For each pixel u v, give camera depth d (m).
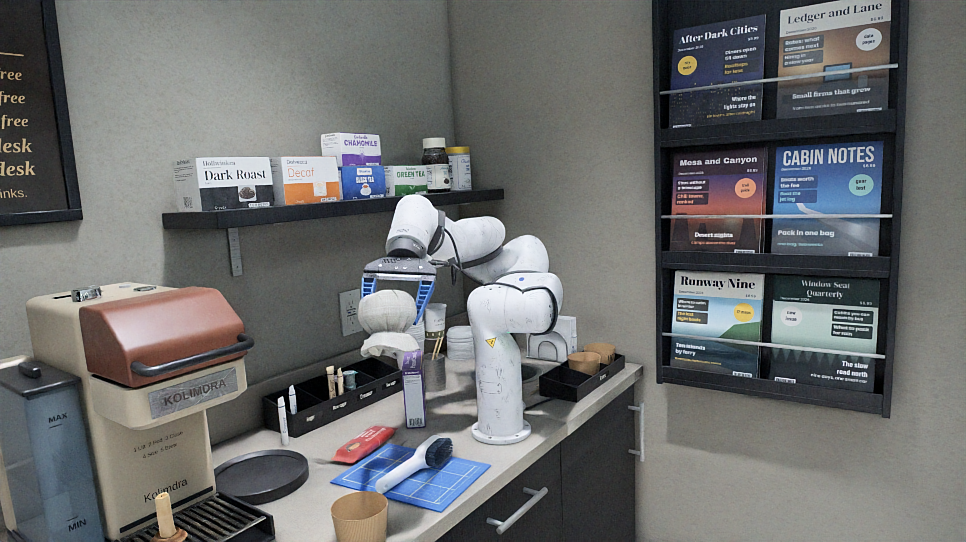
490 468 1.112
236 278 1.325
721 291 1.481
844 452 1.400
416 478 1.082
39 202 1.002
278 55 1.385
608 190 1.651
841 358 1.324
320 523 0.956
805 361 1.366
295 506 1.012
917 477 1.318
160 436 0.904
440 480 1.071
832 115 1.242
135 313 0.782
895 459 1.339
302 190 1.266
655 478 1.697
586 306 1.745
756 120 1.343
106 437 0.841
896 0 1.200
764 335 1.453
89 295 0.855
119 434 0.855
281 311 1.425
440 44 1.853
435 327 1.711
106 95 1.089
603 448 1.515
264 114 1.363
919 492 1.319
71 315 0.813
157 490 0.903
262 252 1.376
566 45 1.658
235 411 1.314
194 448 0.950
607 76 1.603
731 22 1.385
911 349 1.291
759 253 1.371
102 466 0.841
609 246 1.675
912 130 1.232
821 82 1.267
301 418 1.302
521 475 1.190
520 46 1.742
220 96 1.273
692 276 1.524
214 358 0.788
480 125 1.865
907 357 1.297
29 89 0.981
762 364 1.466
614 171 1.633
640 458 1.636
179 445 0.929
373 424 1.348
